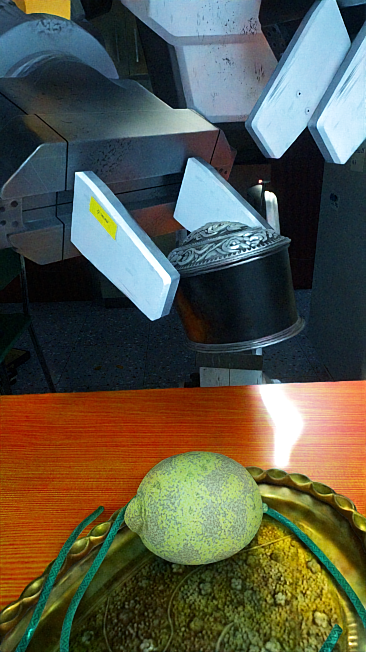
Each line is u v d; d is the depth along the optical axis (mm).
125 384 1944
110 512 348
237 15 508
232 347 147
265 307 140
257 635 261
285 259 143
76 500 361
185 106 582
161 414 463
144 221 209
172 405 477
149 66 582
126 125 176
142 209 203
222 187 188
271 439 421
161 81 581
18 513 351
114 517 323
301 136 2506
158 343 2295
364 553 298
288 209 2690
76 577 295
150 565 305
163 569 302
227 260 135
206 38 524
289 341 2266
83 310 2739
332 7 171
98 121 172
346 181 1430
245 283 138
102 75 208
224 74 552
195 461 297
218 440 423
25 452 416
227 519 276
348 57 148
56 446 422
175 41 528
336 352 1590
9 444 427
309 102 182
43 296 2853
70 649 258
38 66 192
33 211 172
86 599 284
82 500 361
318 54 176
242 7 504
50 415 468
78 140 156
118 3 2055
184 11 506
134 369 2060
